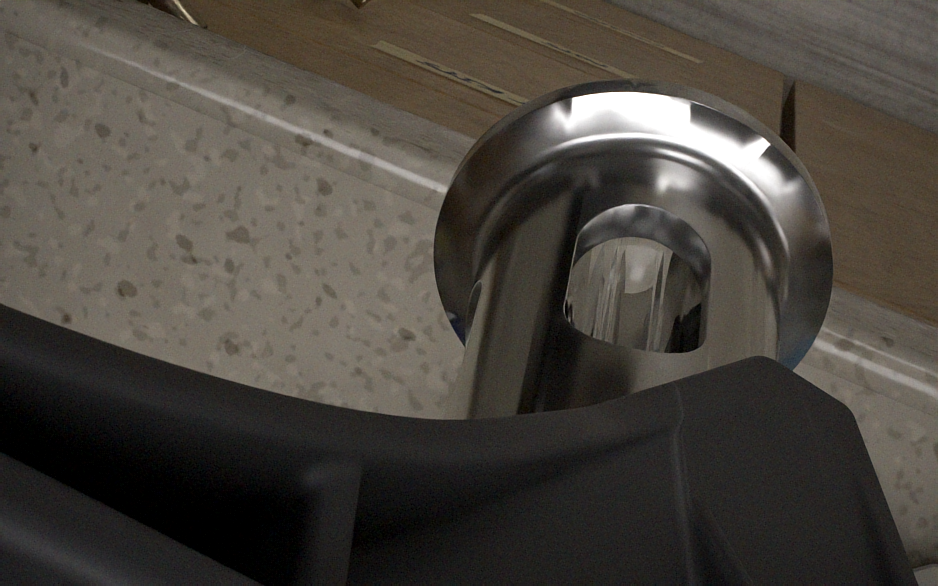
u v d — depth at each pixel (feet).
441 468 0.351
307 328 1.135
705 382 0.507
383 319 1.125
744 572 0.435
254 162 1.119
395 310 1.123
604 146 0.714
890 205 2.352
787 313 0.746
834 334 1.081
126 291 1.150
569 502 0.429
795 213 0.724
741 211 0.708
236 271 1.135
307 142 1.111
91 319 1.158
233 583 0.260
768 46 3.995
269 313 1.137
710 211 0.690
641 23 3.575
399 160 1.103
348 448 0.322
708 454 0.485
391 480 0.343
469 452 0.358
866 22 3.949
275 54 1.724
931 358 1.081
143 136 1.128
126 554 0.251
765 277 0.693
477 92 1.963
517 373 0.599
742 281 0.668
